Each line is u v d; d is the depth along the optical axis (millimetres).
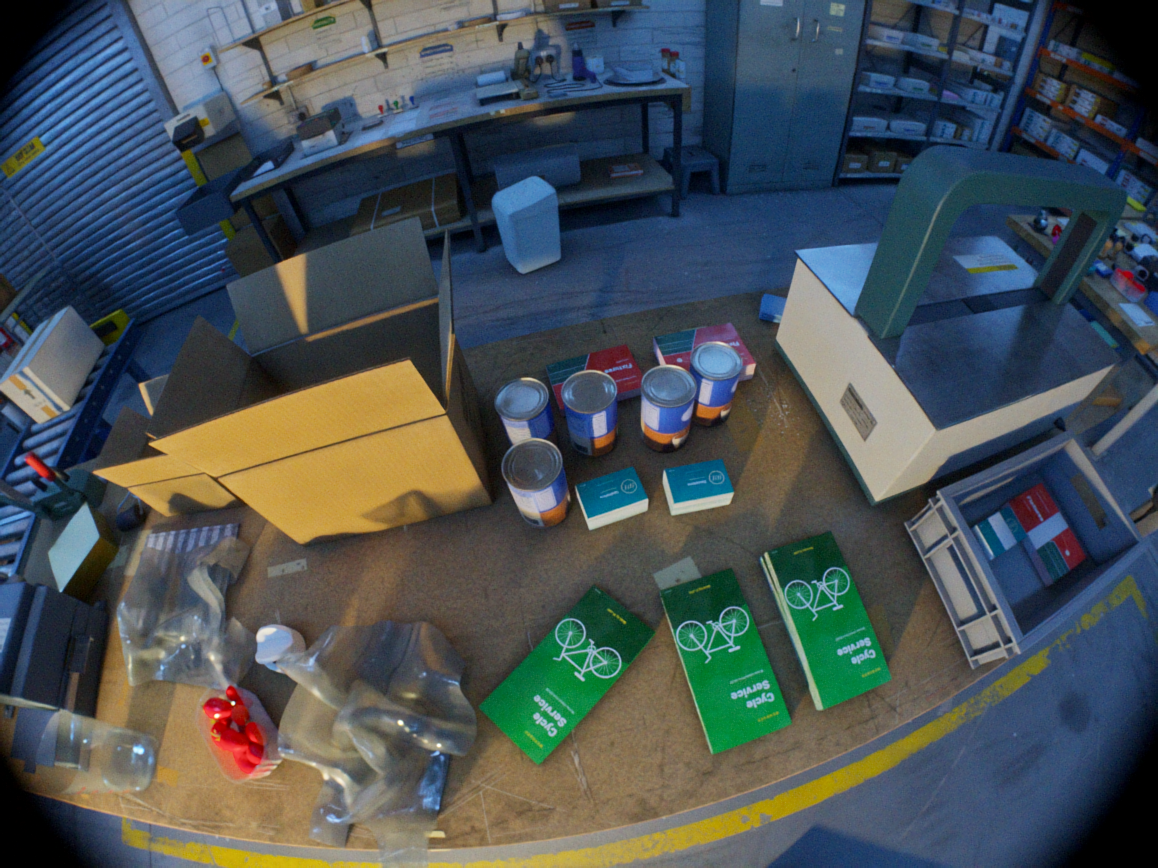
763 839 917
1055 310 517
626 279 2381
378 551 633
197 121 1767
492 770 448
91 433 1010
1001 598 384
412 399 446
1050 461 536
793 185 2906
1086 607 1062
